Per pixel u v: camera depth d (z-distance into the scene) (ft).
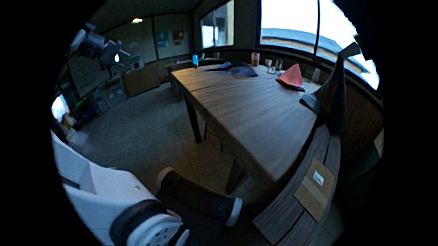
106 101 5.683
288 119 0.448
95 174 0.177
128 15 2.473
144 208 0.273
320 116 0.506
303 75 2.282
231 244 0.980
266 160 0.282
